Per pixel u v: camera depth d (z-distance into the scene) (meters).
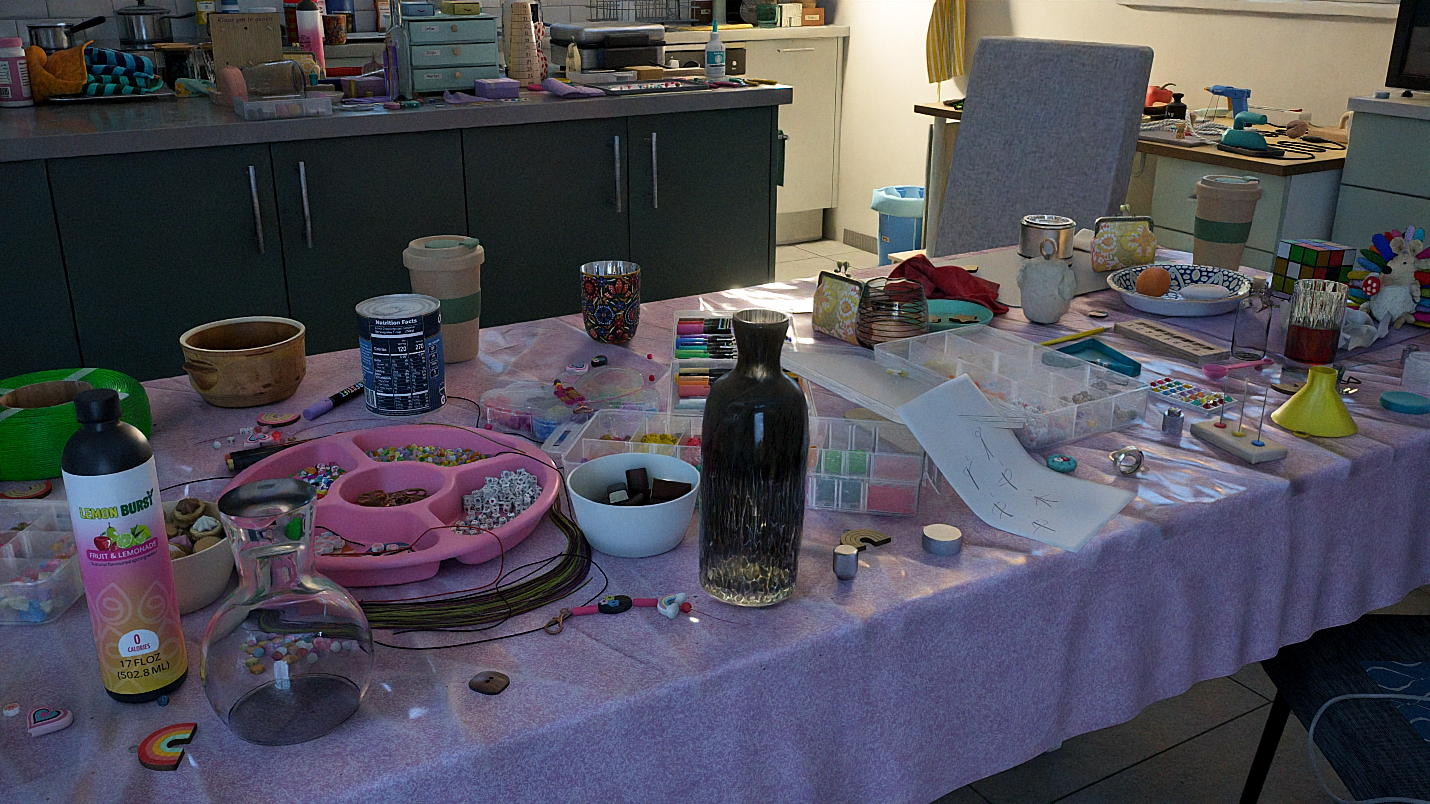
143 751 0.759
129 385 1.236
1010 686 1.025
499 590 0.957
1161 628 1.120
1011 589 0.994
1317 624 1.265
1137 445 1.240
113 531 0.770
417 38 2.655
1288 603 1.220
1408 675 1.369
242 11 4.434
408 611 0.924
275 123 2.334
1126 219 1.858
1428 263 1.573
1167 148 3.034
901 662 0.951
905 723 0.969
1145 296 1.654
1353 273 1.665
